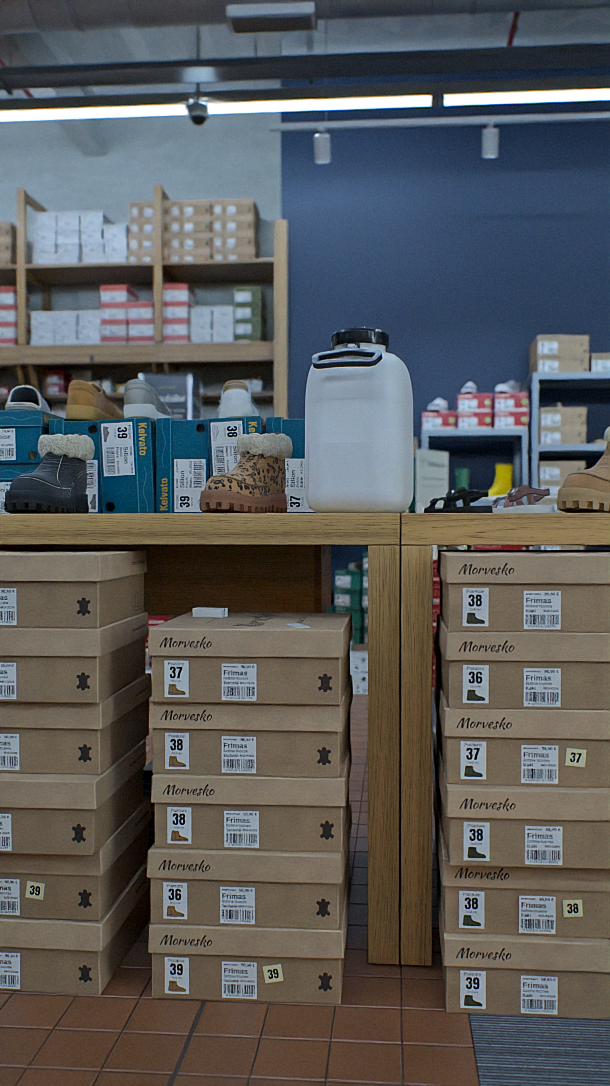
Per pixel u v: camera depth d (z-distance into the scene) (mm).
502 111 7162
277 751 1639
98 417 2328
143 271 7645
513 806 1557
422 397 7246
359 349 1810
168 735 1656
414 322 7241
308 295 7302
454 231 7205
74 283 8022
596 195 7117
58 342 7601
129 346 7472
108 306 7554
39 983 1666
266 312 7772
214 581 2213
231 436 2218
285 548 2198
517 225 7167
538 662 1573
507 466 6808
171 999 1648
